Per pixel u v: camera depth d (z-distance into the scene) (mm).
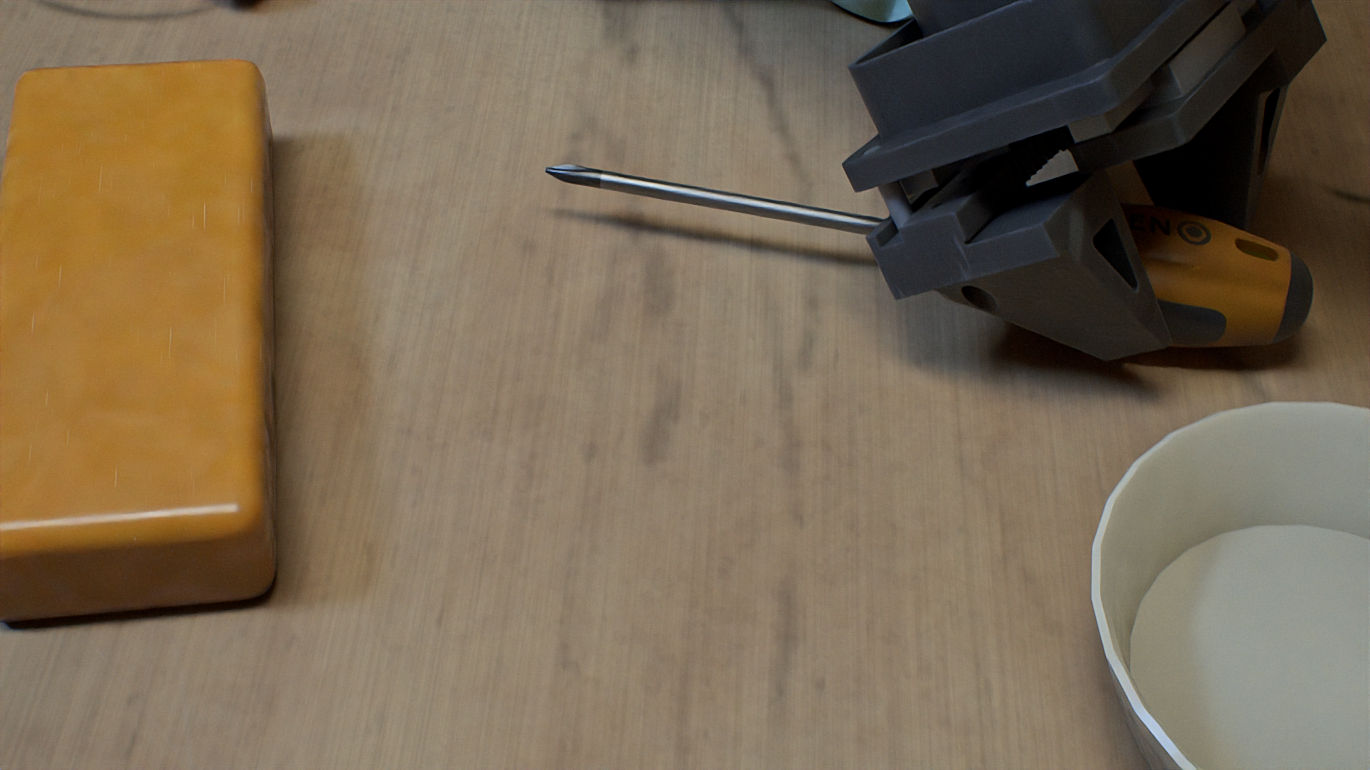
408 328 422
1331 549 390
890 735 356
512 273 437
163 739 344
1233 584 382
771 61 502
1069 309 397
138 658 356
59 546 341
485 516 386
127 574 350
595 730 352
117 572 349
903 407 416
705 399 413
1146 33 368
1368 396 428
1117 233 394
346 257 437
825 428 410
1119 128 380
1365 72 517
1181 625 374
